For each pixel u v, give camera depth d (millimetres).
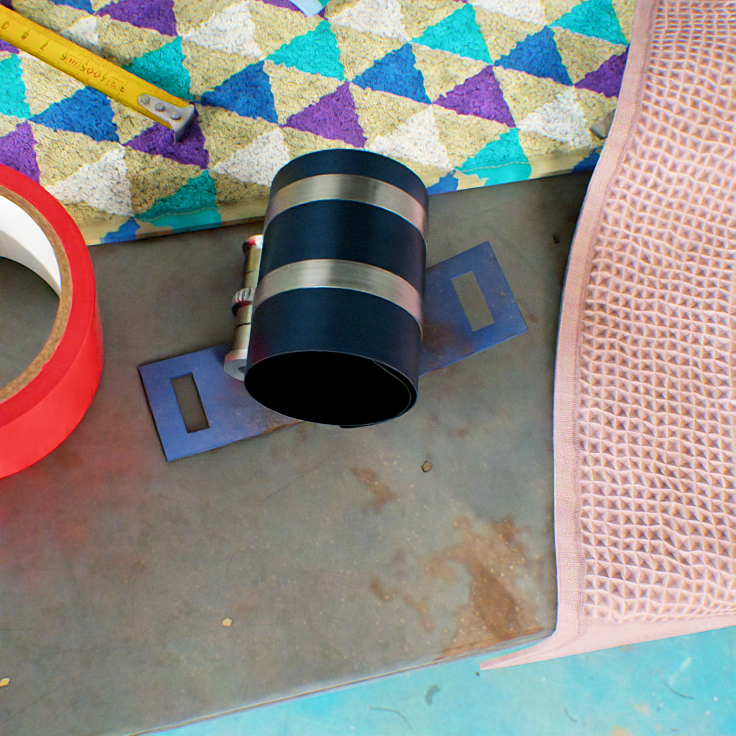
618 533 389
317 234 344
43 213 350
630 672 1264
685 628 444
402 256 349
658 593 381
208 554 372
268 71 449
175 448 383
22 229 366
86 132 426
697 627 456
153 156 426
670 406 413
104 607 360
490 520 389
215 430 387
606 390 412
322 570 374
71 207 412
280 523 379
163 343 400
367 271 338
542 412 408
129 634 358
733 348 425
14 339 394
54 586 361
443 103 453
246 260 403
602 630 381
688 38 457
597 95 465
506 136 450
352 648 365
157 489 378
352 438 395
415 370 343
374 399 378
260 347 339
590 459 400
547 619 377
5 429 327
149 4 455
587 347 418
